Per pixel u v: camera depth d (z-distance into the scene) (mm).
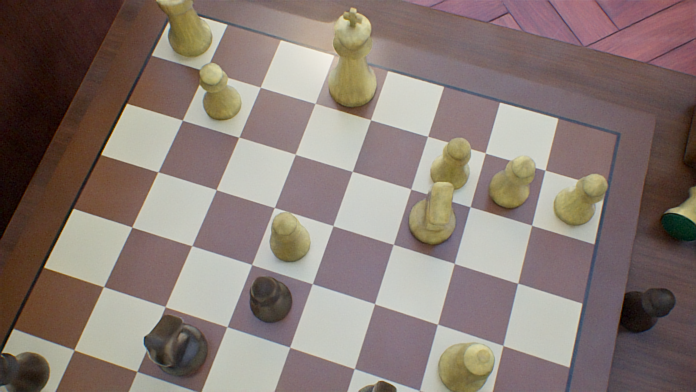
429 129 387
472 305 351
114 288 352
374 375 338
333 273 356
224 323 346
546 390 336
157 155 379
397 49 406
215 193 371
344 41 338
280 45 406
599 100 396
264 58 403
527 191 367
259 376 337
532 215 369
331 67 401
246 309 349
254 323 346
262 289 311
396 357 341
